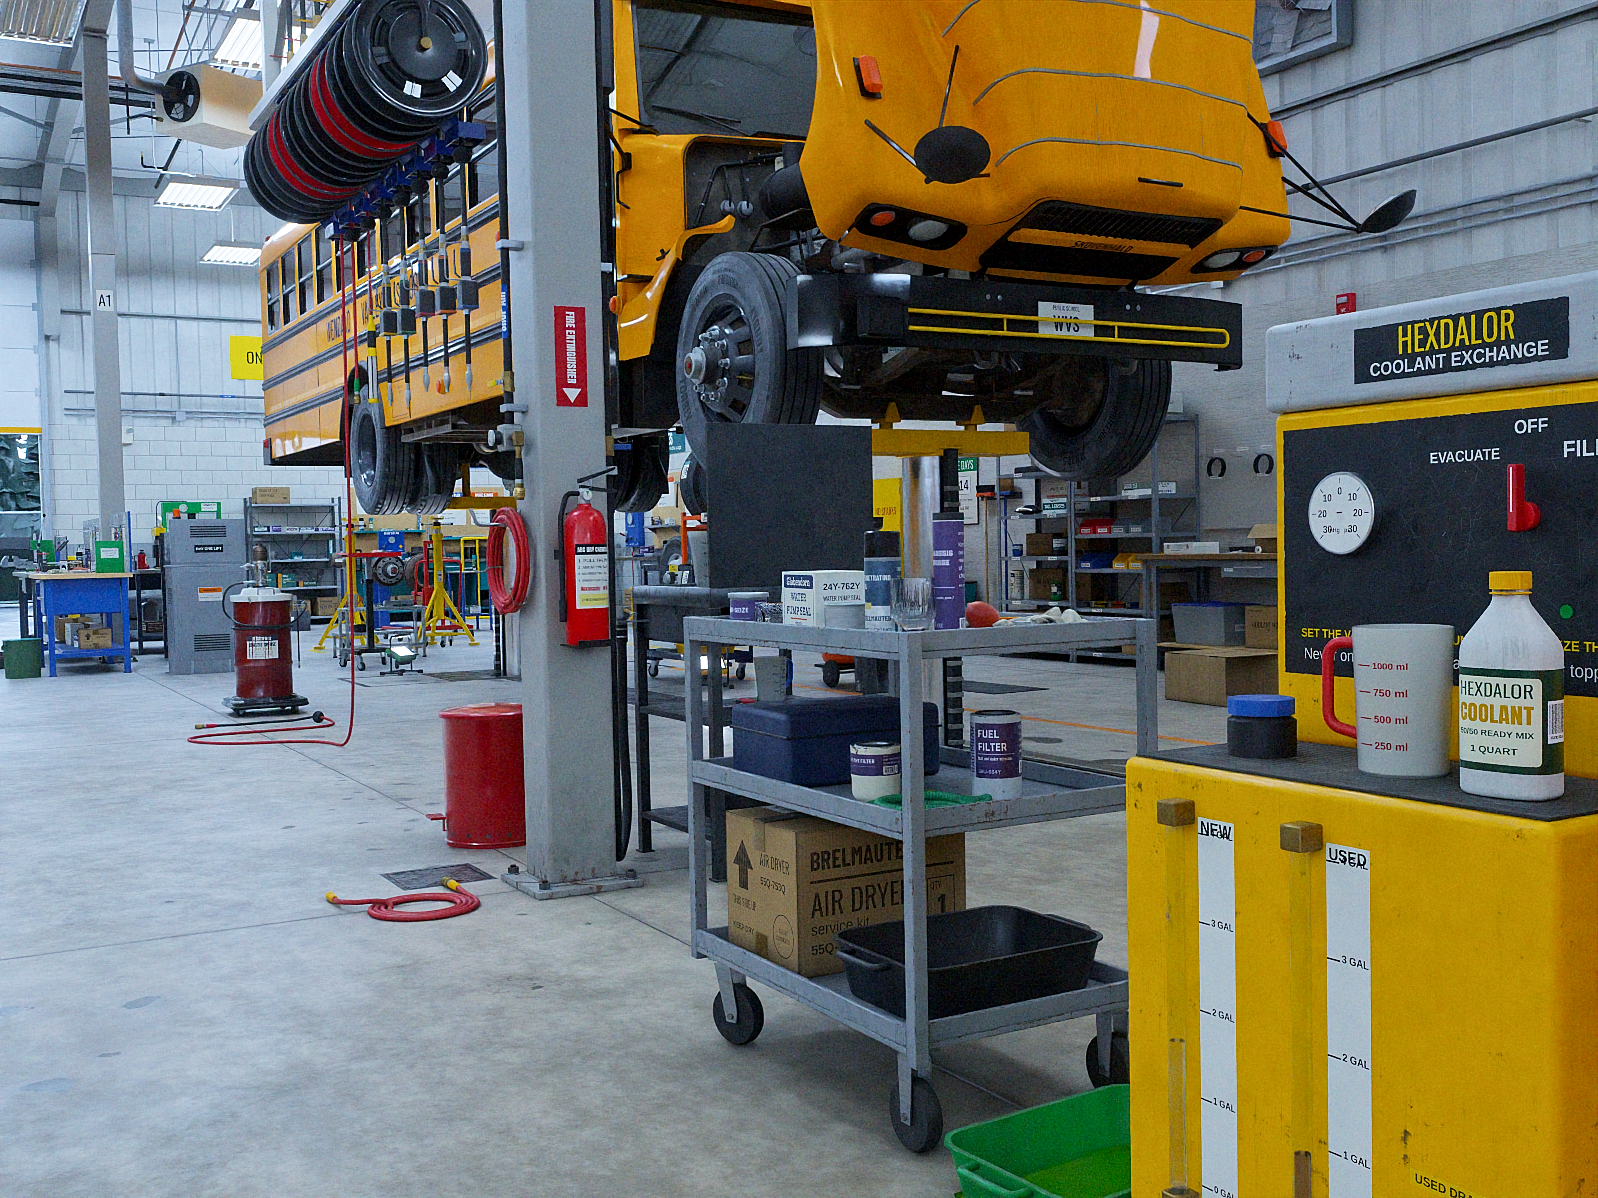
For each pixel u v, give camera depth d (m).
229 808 6.429
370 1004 3.607
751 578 4.868
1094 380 7.910
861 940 2.972
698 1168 2.619
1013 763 2.818
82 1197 2.554
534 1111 2.900
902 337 6.253
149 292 21.772
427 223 11.096
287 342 14.501
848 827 3.067
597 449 4.752
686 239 7.285
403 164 6.616
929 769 3.213
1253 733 1.958
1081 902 4.464
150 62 16.811
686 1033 3.344
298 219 7.781
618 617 5.166
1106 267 6.761
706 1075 3.077
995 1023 2.695
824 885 3.042
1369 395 1.990
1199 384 12.174
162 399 21.869
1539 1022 1.521
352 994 3.692
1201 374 12.151
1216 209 6.407
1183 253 6.684
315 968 3.929
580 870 4.757
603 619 4.632
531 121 4.626
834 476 5.009
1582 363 1.735
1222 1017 1.893
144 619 17.577
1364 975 1.704
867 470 5.071
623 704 5.190
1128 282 6.912
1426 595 1.936
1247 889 1.850
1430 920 1.627
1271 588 11.609
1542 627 1.614
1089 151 6.041
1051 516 13.087
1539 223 9.605
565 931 4.253
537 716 4.755
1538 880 1.516
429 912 4.445
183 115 13.493
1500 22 9.800
